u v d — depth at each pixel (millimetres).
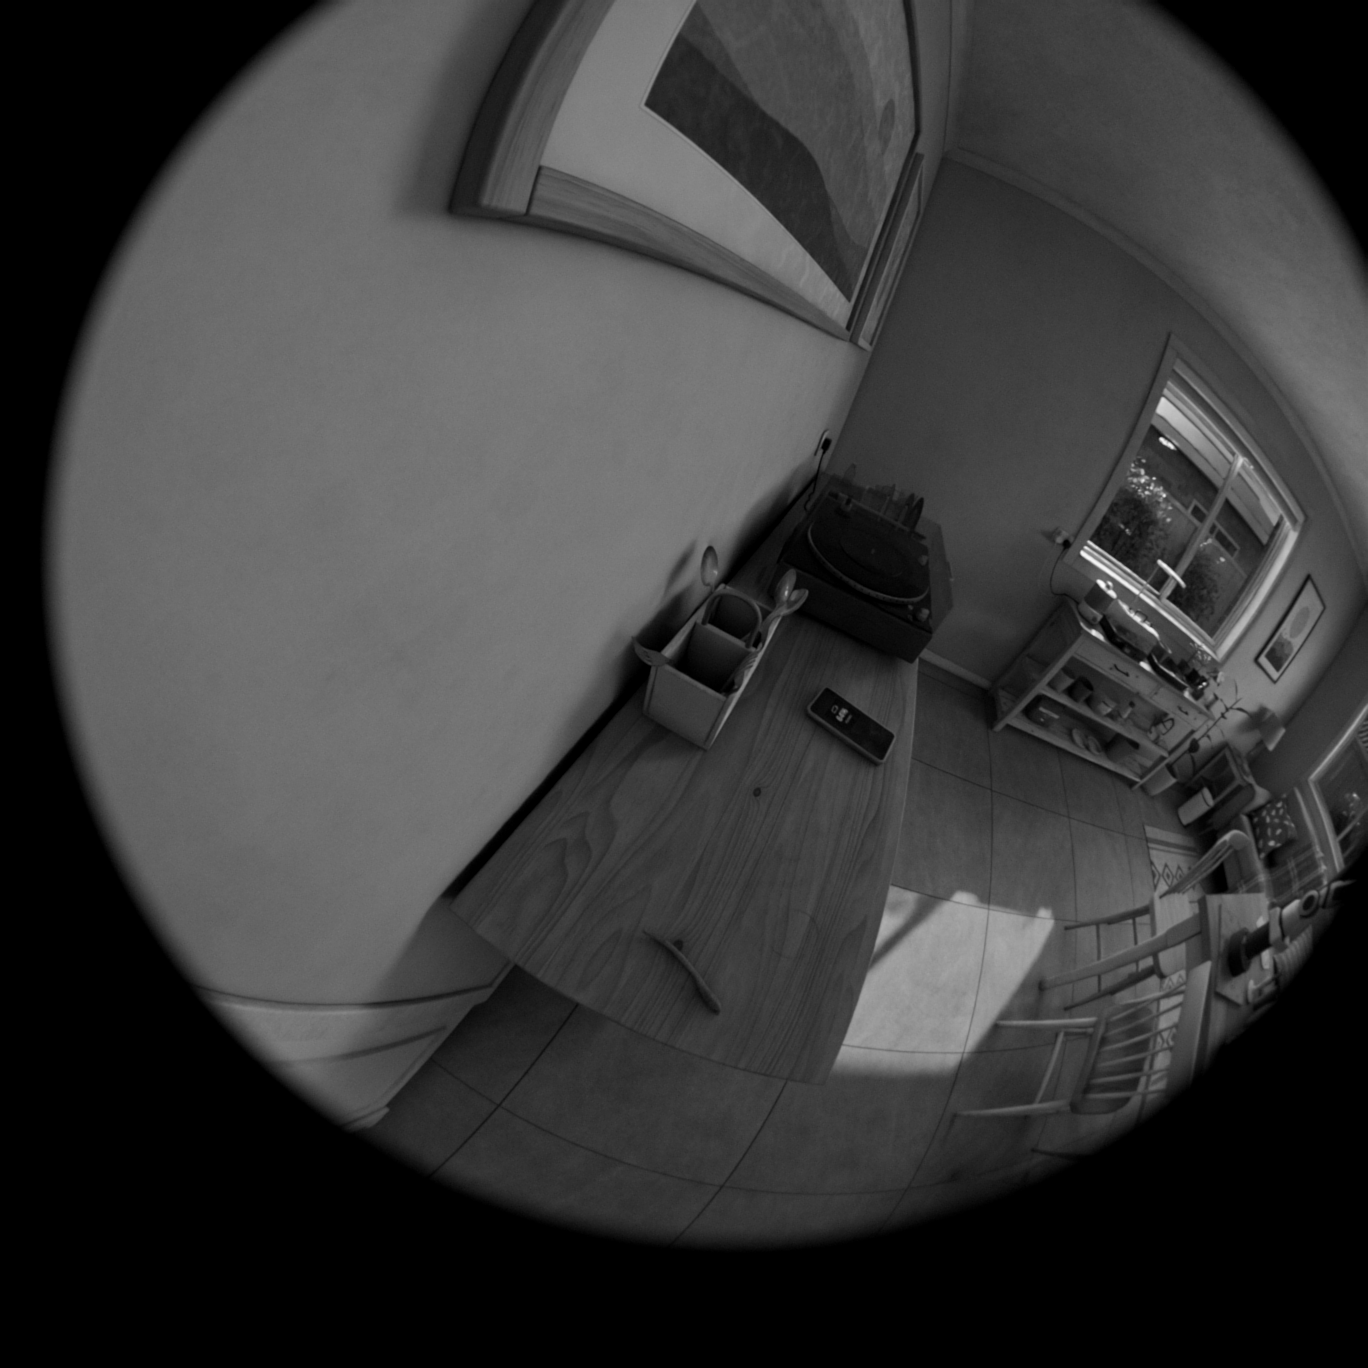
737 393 439
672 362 287
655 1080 376
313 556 98
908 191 682
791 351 544
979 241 1166
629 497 330
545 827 350
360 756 140
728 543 741
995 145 789
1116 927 729
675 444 362
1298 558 726
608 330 206
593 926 276
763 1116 300
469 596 199
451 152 67
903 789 517
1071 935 764
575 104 81
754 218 247
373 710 146
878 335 1530
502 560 216
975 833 1224
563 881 307
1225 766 1301
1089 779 1544
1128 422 1192
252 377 51
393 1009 127
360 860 137
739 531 780
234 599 64
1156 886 856
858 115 266
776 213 269
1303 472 588
